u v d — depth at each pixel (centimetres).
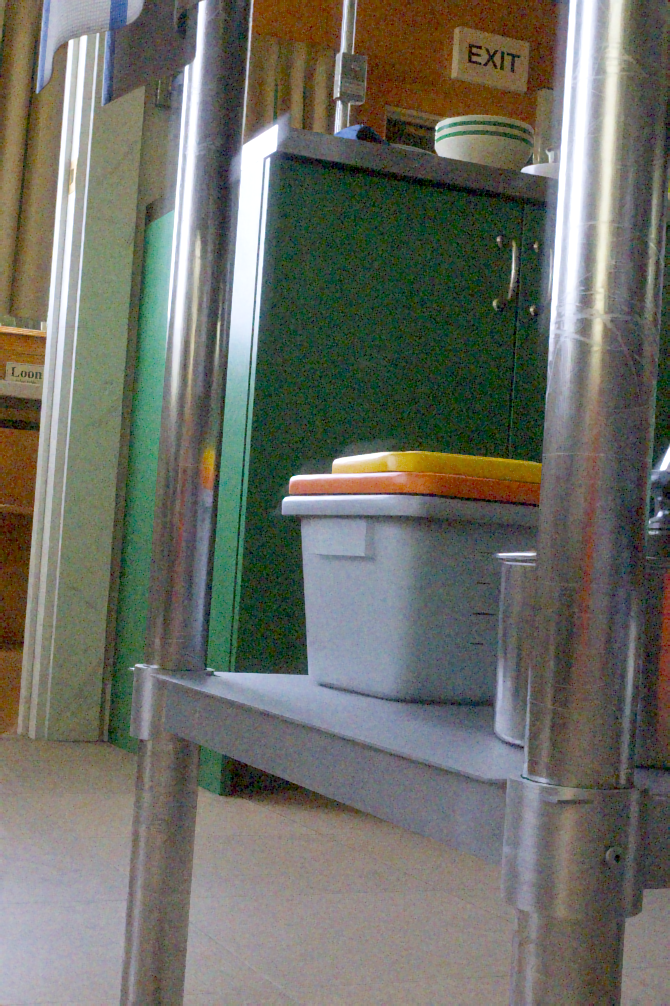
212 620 217.4
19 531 506.9
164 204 254.0
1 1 496.0
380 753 68.8
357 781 70.7
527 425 228.3
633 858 54.7
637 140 55.6
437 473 88.7
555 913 54.0
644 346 55.6
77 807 192.8
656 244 56.0
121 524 263.5
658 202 56.0
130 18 73.9
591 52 56.1
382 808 68.2
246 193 218.3
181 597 97.5
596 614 54.8
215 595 217.1
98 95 260.8
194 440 97.9
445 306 222.7
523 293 228.2
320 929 137.1
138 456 256.3
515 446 227.4
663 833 56.7
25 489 507.8
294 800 210.1
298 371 213.0
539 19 592.6
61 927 131.6
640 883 55.5
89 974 117.7
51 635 258.3
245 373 213.0
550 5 594.5
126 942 97.6
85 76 261.5
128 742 249.1
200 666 98.3
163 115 267.2
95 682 259.7
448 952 131.9
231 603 211.0
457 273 223.6
